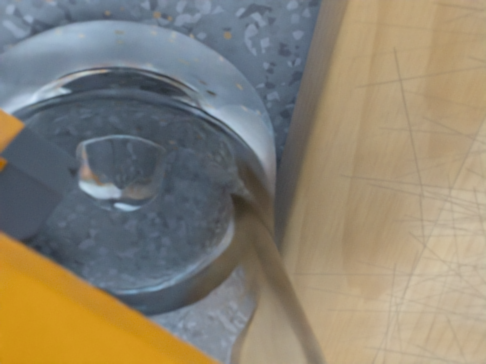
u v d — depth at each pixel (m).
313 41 0.167
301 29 0.169
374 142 0.165
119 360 0.051
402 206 0.179
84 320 0.053
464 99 0.161
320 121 0.161
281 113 0.184
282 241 0.185
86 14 0.161
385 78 0.155
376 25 0.146
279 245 0.187
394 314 0.206
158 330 0.060
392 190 0.176
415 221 0.183
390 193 0.176
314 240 0.184
